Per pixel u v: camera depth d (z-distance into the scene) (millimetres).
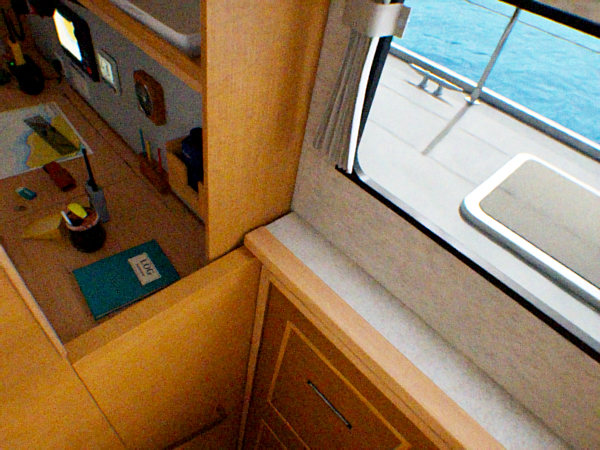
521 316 639
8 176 1160
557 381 639
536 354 648
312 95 778
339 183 831
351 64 636
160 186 1195
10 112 1397
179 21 786
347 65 633
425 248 732
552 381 646
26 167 1202
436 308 776
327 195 877
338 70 654
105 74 1194
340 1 637
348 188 817
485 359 737
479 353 742
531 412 707
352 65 627
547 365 641
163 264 1010
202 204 870
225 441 1873
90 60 1238
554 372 636
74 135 1361
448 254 698
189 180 932
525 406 712
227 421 1656
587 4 410
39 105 1460
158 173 1180
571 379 618
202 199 858
